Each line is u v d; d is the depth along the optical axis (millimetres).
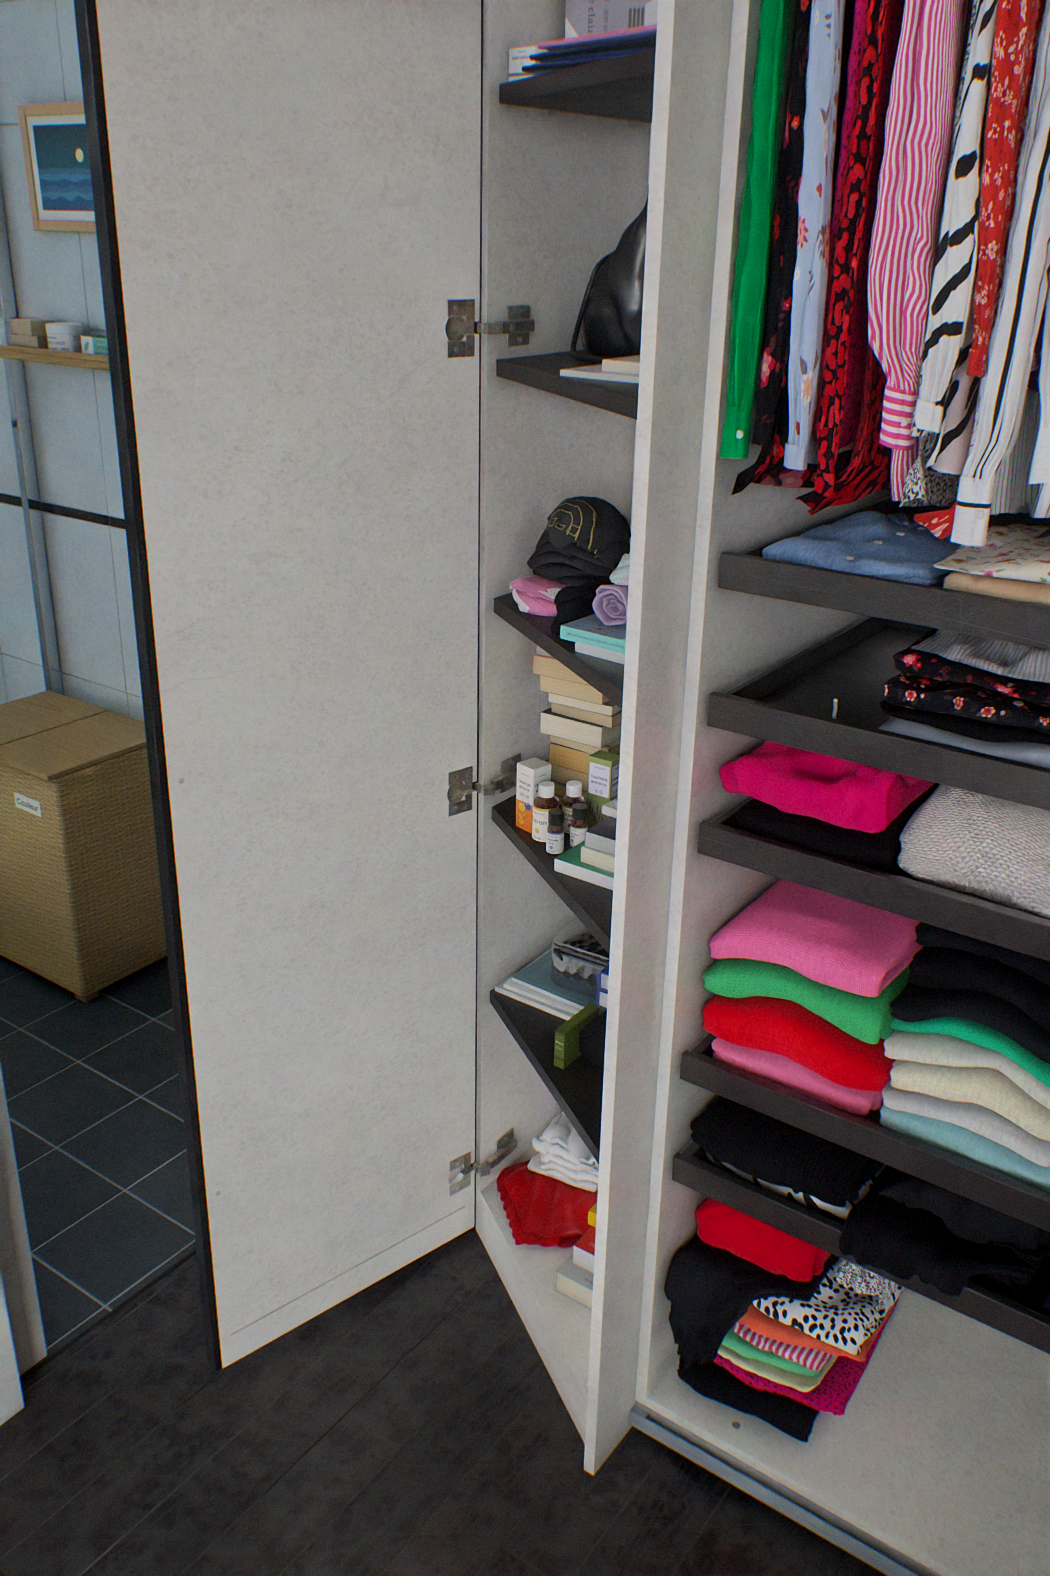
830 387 1351
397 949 2008
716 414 1404
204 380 1527
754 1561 1787
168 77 1397
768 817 1590
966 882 1464
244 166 1480
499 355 1789
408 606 1821
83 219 2730
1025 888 1416
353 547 1732
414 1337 2133
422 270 1671
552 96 1556
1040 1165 1520
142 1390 2027
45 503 3127
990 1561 1718
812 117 1259
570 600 1732
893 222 1273
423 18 1566
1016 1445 1883
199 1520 1827
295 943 1874
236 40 1432
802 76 1274
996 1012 1479
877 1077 1592
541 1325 2076
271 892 1819
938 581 1433
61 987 3073
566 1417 1997
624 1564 1779
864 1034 1592
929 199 1245
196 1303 2191
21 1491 1863
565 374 1608
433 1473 1903
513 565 1934
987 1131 1524
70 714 3104
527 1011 2115
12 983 3085
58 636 3261
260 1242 2010
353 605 1760
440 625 1868
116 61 1359
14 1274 1978
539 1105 2410
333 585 1730
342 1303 2197
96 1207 2398
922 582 1386
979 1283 1626
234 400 1559
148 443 1507
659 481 1372
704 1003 1766
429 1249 2278
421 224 1650
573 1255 2090
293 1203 2031
